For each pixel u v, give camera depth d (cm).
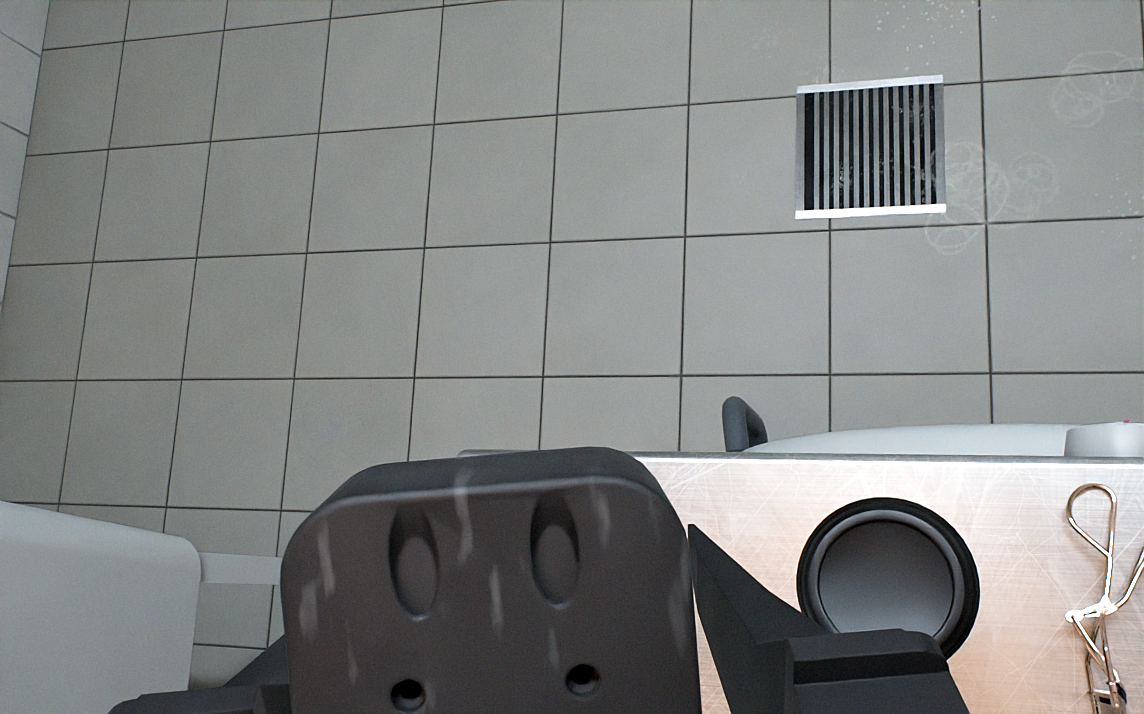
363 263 174.2
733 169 160.3
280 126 184.1
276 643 24.0
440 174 173.7
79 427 182.7
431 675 12.7
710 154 161.8
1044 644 48.7
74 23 201.5
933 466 51.5
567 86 170.7
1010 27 153.4
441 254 170.7
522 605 12.7
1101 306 142.5
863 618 41.0
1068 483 49.8
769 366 152.9
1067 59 150.3
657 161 163.9
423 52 179.3
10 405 187.6
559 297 163.7
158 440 177.9
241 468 172.6
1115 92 147.6
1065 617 47.2
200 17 193.7
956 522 50.8
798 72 160.7
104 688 96.8
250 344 176.9
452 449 163.4
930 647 20.3
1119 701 44.1
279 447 171.5
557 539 12.9
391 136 177.7
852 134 156.4
